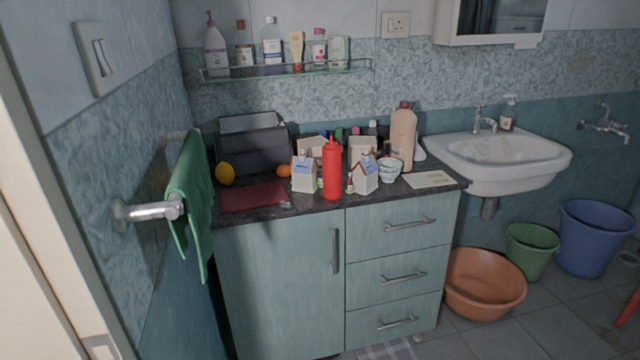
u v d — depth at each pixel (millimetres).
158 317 535
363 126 1372
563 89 1541
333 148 924
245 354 1172
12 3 272
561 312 1572
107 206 408
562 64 1479
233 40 1115
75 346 360
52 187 307
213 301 1087
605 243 1615
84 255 347
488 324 1533
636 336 1434
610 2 1401
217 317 1119
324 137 1245
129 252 457
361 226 1046
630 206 2061
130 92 553
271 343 1179
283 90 1229
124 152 490
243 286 1036
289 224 977
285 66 1194
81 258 340
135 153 538
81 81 383
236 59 1144
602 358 1352
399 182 1073
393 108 1245
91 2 437
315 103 1280
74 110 358
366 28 1204
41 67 305
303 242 1018
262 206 959
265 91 1215
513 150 1455
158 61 788
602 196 1959
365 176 982
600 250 1643
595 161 1810
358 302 1196
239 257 984
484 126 1521
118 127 480
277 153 1147
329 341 1252
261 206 959
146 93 648
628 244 1997
